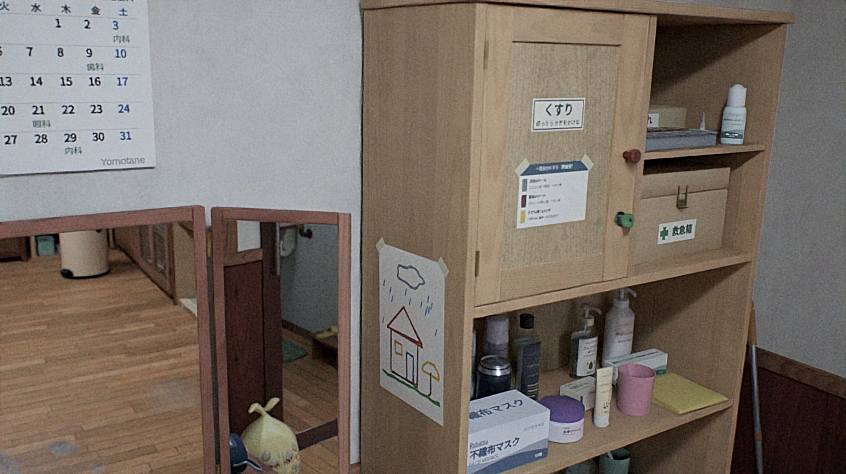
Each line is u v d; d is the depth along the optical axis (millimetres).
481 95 1088
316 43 1296
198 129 1215
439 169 1170
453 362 1193
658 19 1413
